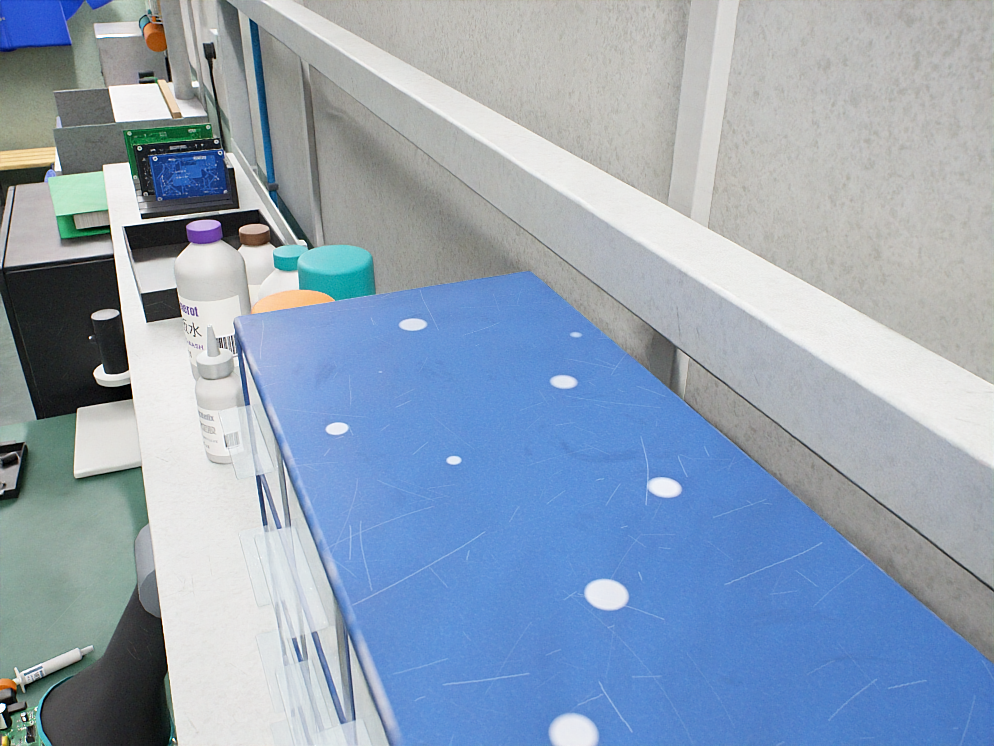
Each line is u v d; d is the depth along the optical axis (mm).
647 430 337
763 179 424
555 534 282
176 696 591
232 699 590
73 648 1353
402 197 988
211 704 586
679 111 456
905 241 352
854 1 354
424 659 236
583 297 622
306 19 1026
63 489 1703
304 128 1368
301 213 1594
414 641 242
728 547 278
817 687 230
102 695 956
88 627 1391
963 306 333
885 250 362
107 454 1769
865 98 358
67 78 4965
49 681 1297
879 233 364
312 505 294
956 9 313
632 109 519
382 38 948
